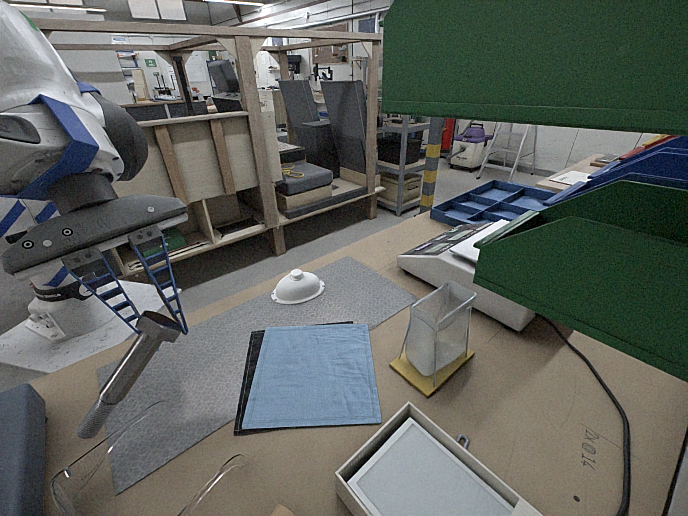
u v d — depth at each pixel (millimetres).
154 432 435
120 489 376
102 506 363
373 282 722
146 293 940
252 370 517
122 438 429
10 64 256
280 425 436
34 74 266
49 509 362
